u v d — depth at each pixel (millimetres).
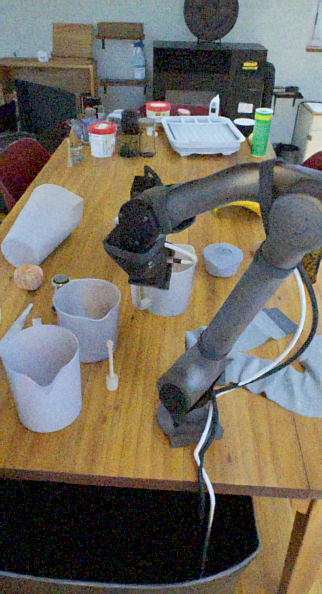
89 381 862
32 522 952
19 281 1061
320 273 1189
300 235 471
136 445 749
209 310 1049
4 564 873
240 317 595
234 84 3268
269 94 3484
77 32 3391
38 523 952
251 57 3170
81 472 707
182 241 1309
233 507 919
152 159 1856
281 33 3449
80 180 1658
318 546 947
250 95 3310
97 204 1496
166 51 3269
